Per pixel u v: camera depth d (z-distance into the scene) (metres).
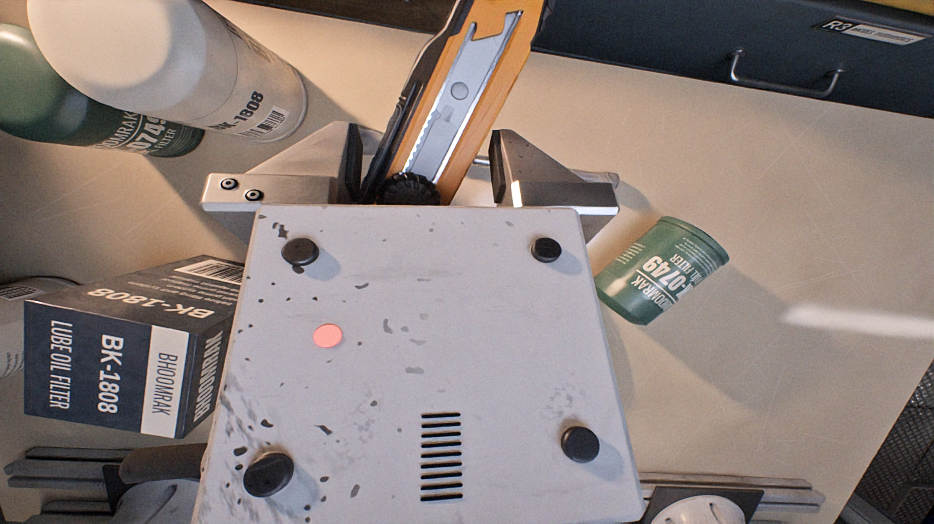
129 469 0.067
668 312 0.506
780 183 0.459
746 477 0.614
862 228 0.487
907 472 1.706
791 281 0.505
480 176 0.430
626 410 0.555
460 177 0.117
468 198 0.438
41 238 0.417
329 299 0.062
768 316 0.520
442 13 0.582
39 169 0.395
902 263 0.508
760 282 0.502
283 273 0.063
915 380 0.577
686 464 0.599
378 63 0.386
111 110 0.288
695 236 0.383
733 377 0.550
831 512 0.661
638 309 0.400
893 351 0.556
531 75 0.400
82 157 0.394
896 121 0.445
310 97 0.392
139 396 0.285
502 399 0.059
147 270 0.352
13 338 0.354
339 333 0.060
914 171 0.467
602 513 0.054
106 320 0.264
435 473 0.053
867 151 0.454
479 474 0.054
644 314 0.403
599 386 0.062
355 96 0.395
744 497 0.568
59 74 0.258
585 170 0.437
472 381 0.060
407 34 0.380
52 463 0.478
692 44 0.465
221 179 0.081
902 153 0.458
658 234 0.406
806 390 0.568
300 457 0.052
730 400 0.563
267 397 0.055
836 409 0.584
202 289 0.345
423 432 0.055
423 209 0.072
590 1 0.398
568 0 0.402
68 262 0.428
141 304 0.291
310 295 0.062
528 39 0.102
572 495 0.055
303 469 0.051
